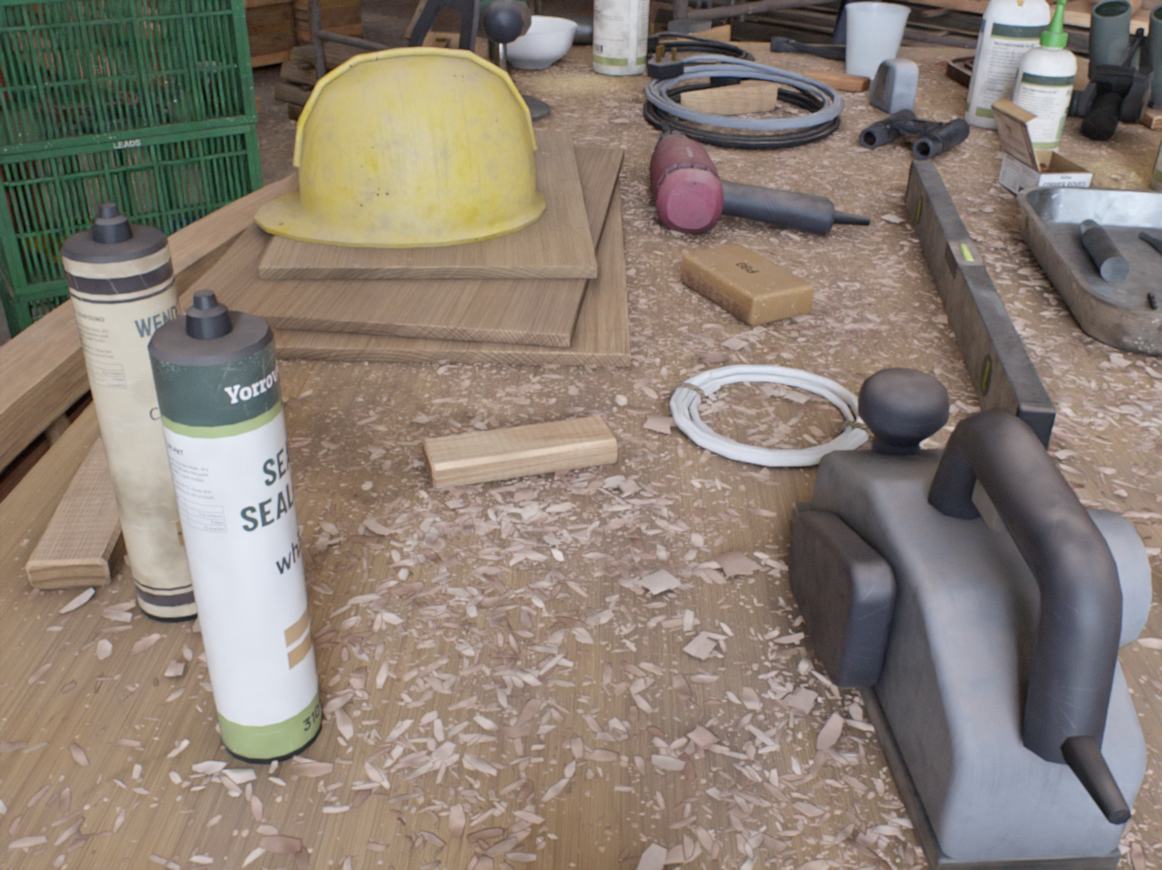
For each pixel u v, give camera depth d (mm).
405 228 1043
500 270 1007
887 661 541
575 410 847
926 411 609
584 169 1308
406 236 1042
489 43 1573
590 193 1231
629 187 1331
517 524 716
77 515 680
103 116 2657
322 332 933
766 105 1651
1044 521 446
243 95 2651
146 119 2681
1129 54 1592
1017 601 493
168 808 513
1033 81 1421
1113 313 945
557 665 600
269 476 469
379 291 980
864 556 537
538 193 1162
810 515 612
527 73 1847
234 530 470
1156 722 574
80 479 715
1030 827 472
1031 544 448
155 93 2837
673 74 1654
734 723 567
